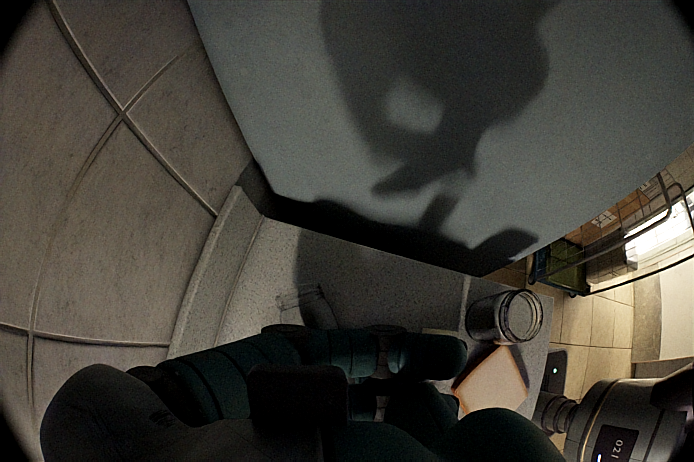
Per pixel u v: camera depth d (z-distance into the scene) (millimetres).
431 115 200
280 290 367
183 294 268
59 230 84
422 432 70
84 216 108
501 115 168
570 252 1150
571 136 147
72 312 97
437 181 287
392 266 386
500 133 186
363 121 234
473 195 286
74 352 91
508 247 373
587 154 151
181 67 160
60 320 82
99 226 127
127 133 133
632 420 163
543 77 117
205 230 295
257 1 122
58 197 79
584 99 110
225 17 136
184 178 229
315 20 138
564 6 61
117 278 154
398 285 374
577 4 53
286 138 293
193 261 281
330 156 306
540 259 1181
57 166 72
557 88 118
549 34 85
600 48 67
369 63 168
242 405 60
